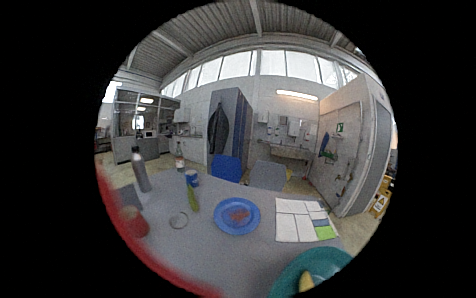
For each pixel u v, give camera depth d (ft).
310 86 5.289
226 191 1.473
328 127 4.422
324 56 3.461
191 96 9.082
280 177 2.710
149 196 0.745
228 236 0.639
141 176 0.719
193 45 5.622
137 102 3.776
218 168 3.239
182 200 0.992
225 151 4.067
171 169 1.808
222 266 0.299
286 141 7.015
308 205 1.098
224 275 0.216
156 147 6.758
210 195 1.284
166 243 0.310
